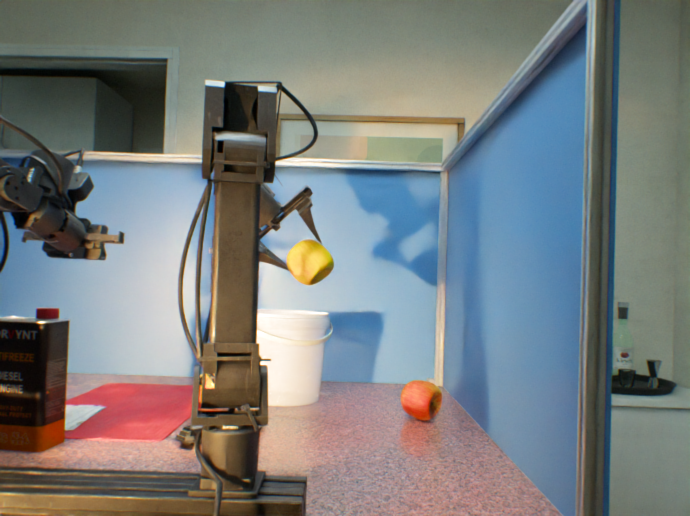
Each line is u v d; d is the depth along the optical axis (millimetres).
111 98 3565
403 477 791
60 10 2189
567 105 703
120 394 1266
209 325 698
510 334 912
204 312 1535
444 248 1520
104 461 816
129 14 2181
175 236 1539
